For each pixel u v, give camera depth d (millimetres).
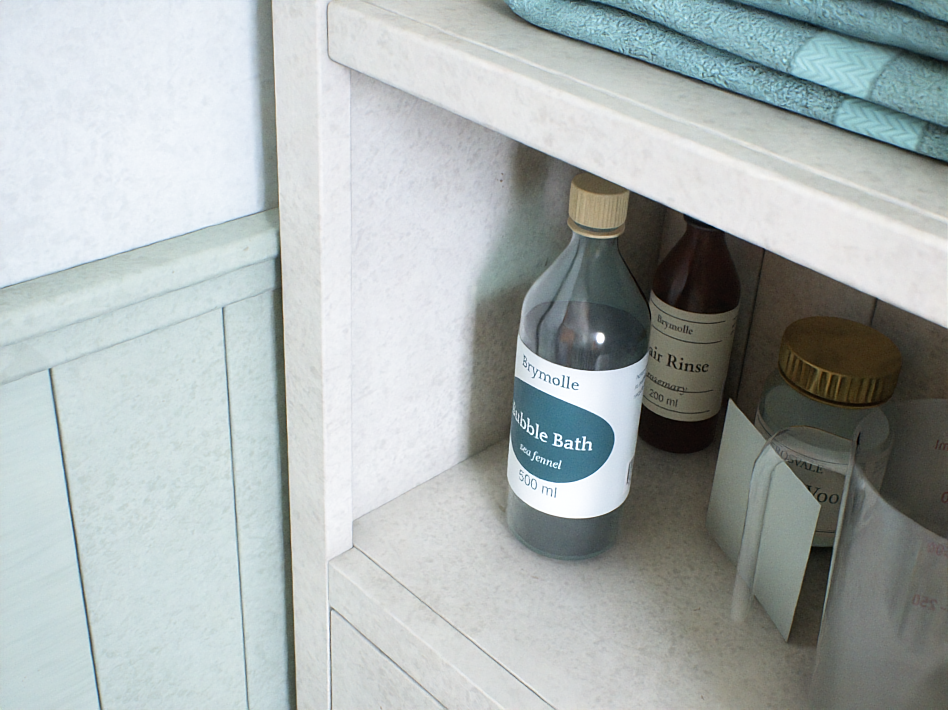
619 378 600
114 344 542
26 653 580
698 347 716
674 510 708
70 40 490
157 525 612
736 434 648
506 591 633
